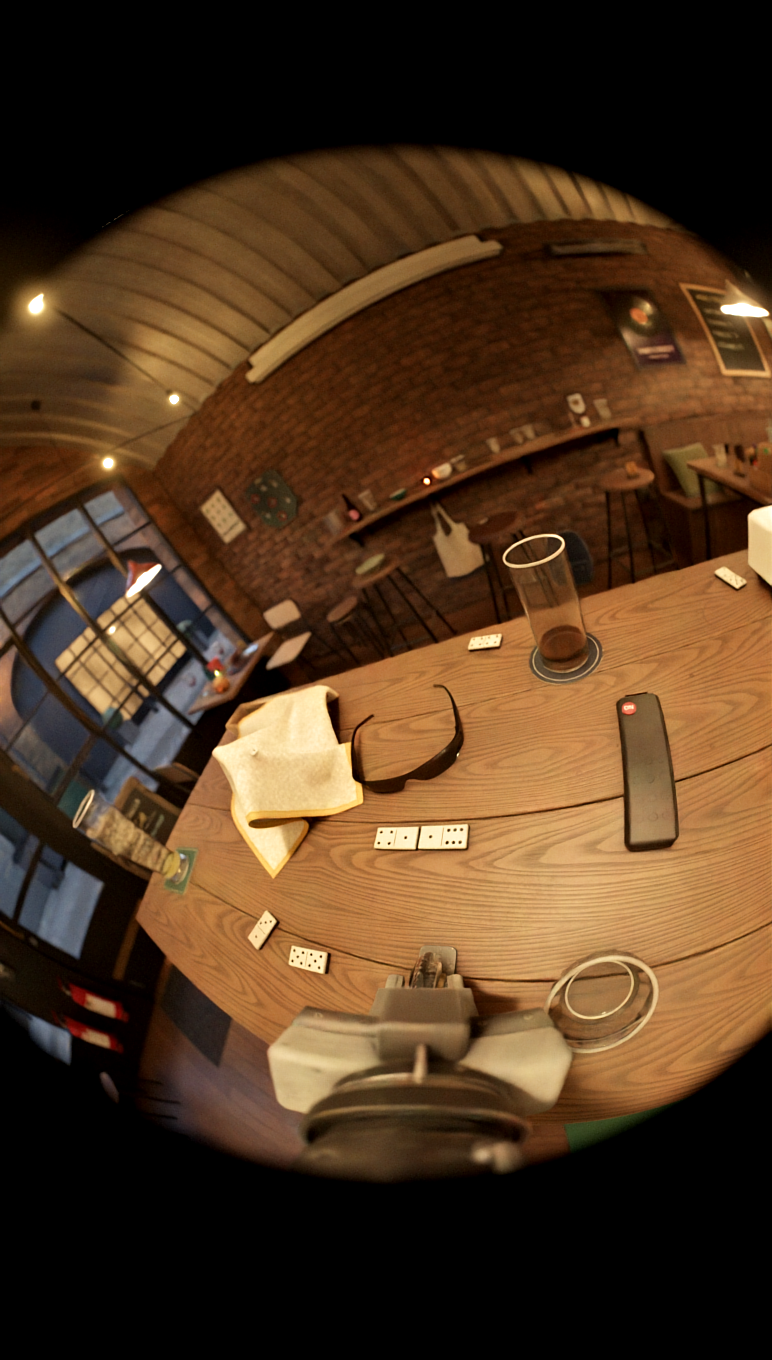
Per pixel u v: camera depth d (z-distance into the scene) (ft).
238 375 4.923
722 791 0.502
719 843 0.423
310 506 7.244
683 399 3.315
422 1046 0.172
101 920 3.167
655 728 0.714
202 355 4.040
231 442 6.209
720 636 0.778
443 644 1.682
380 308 3.709
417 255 2.519
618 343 3.074
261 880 1.078
